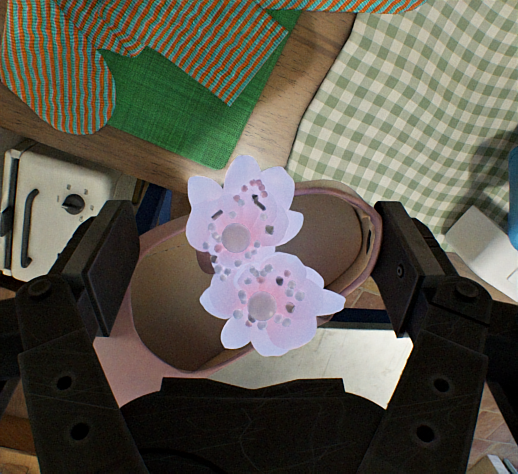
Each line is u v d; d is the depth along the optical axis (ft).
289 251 0.453
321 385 0.199
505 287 1.085
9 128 0.987
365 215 0.358
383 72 1.003
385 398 1.788
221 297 0.348
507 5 0.947
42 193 2.376
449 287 0.253
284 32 0.932
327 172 1.136
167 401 0.188
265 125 1.058
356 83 1.019
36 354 0.186
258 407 0.185
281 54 0.972
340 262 0.452
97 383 0.173
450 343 0.194
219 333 0.459
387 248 0.339
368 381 1.711
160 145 1.051
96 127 0.999
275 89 1.014
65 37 0.871
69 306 0.238
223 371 1.586
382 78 1.011
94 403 0.164
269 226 0.324
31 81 0.915
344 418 0.179
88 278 0.274
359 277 0.372
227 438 0.171
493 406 6.745
